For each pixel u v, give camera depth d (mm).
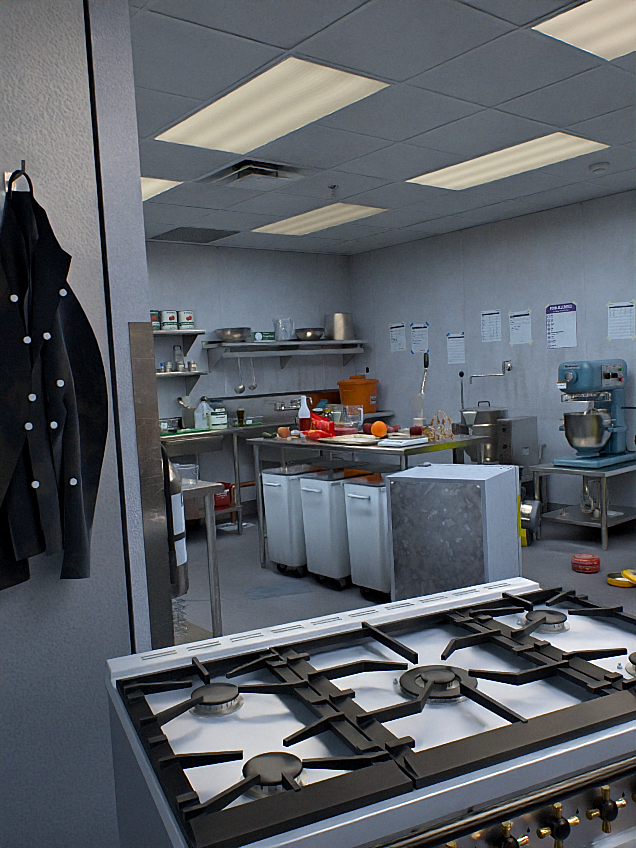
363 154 4284
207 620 4189
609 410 5600
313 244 7227
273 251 7446
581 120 3886
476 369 6874
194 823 783
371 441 4332
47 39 1653
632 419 5754
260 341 7116
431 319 7243
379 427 4551
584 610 1368
